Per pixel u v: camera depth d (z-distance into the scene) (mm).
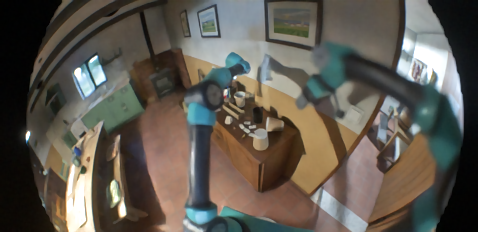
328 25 433
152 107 2912
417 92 65
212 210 358
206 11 1045
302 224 1046
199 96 389
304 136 932
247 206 1271
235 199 1339
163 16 2321
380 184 1090
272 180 1294
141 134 2216
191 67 2292
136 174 1556
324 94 333
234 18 858
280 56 759
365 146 1600
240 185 1463
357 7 273
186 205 348
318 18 436
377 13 217
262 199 1317
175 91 3087
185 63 2510
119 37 1836
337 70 201
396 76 103
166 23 2437
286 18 566
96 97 2012
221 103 456
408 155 721
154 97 3301
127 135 2223
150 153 1863
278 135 920
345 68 188
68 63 912
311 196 1259
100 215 879
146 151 1895
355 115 529
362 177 1261
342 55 177
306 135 911
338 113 296
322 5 385
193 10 1228
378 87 141
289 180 1419
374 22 254
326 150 810
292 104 885
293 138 1008
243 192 1396
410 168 576
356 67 169
